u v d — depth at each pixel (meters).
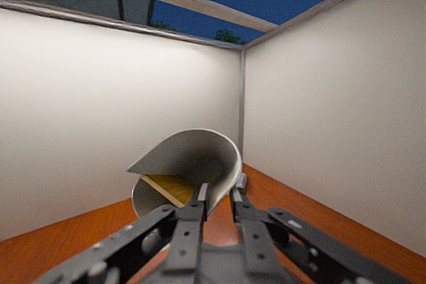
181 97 0.557
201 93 0.596
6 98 0.337
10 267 0.356
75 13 0.333
